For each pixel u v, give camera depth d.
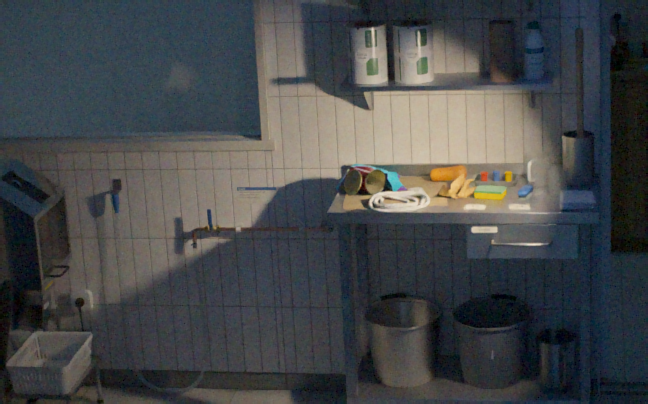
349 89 5.388
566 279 5.674
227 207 5.809
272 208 5.781
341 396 5.909
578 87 5.340
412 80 5.367
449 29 5.469
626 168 7.118
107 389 6.083
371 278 5.799
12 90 7.991
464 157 5.600
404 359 5.486
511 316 5.618
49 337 6.100
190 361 6.027
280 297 5.884
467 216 5.181
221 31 7.711
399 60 5.369
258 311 5.916
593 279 5.652
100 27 7.809
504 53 5.299
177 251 5.897
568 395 5.396
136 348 6.050
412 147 5.621
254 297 5.901
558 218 5.131
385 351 5.498
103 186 5.868
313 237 5.788
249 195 5.780
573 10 5.376
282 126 5.679
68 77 7.918
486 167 5.573
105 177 5.855
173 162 5.792
